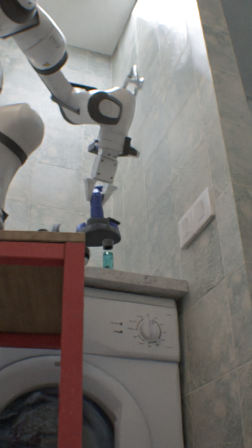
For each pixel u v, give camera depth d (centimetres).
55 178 201.0
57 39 121.0
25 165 199.1
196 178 132.2
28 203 190.3
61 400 56.2
